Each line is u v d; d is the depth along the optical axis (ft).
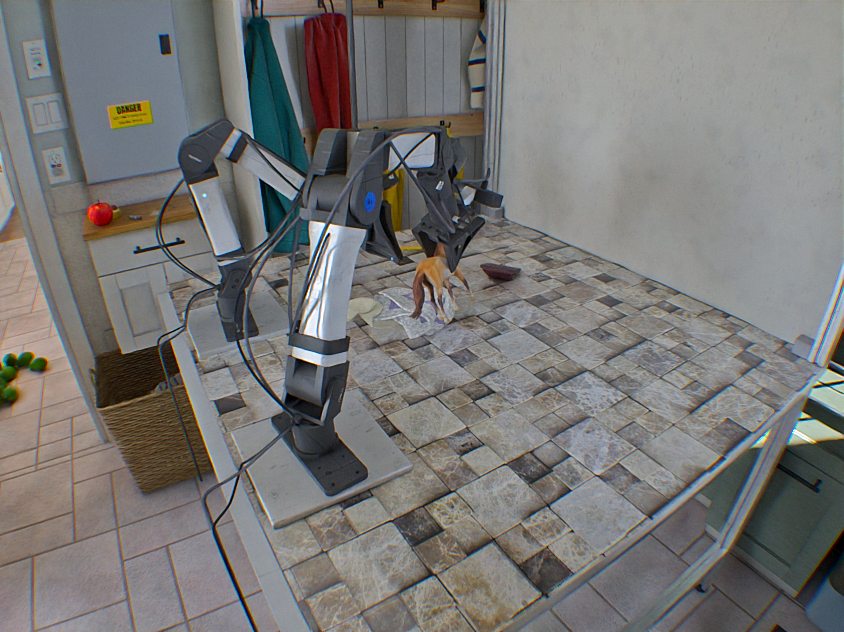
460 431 2.685
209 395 2.964
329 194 2.171
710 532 5.001
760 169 3.267
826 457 3.528
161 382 5.998
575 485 2.326
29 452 6.112
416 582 1.898
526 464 2.460
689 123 3.650
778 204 3.226
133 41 4.503
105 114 4.648
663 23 3.553
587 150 4.598
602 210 4.646
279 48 5.516
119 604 4.329
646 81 3.866
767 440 3.528
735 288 3.689
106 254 4.815
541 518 2.163
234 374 3.158
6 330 9.073
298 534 2.100
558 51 4.528
